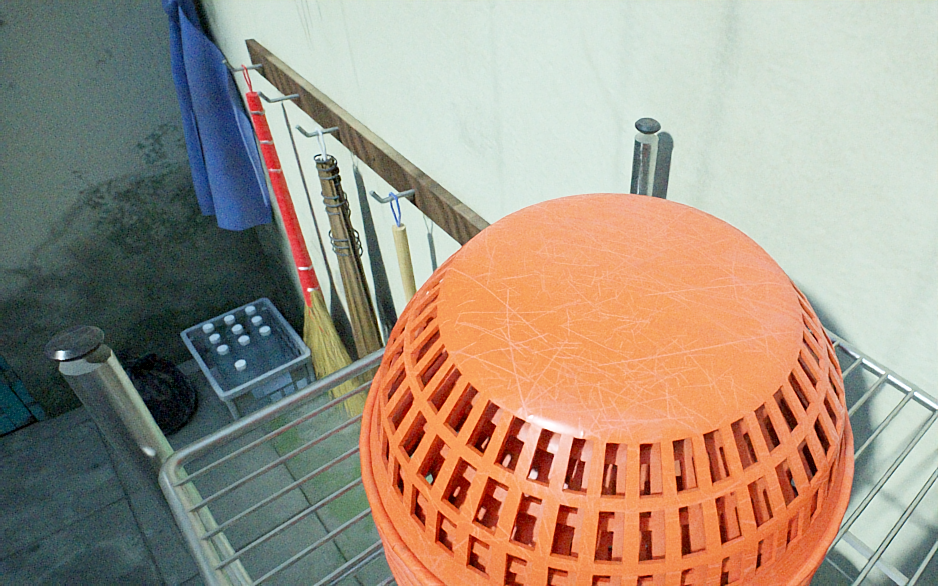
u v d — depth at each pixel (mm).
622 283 321
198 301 2342
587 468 263
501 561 261
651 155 592
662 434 256
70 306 2054
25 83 1717
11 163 1778
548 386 265
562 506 281
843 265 527
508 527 257
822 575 712
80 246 1993
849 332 550
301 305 2290
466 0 773
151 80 1913
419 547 288
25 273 1926
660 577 264
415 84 959
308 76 1287
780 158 531
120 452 372
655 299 313
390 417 300
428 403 281
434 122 963
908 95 434
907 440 551
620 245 346
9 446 2090
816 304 564
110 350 345
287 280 2295
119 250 2076
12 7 1629
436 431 274
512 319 294
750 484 278
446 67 872
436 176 1034
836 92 471
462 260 328
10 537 1864
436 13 835
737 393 273
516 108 787
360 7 991
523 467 256
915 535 587
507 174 867
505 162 858
